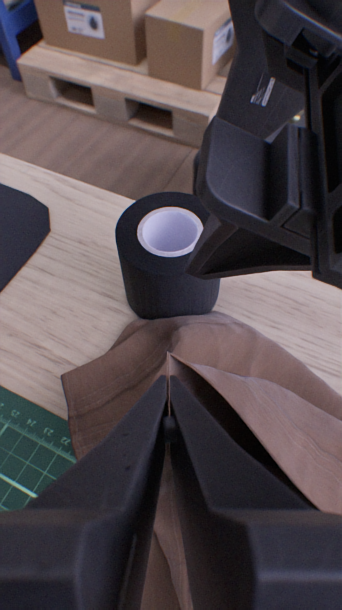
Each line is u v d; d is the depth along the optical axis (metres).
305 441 0.162
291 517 0.056
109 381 0.217
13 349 0.235
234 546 0.054
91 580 0.051
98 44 1.589
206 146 0.108
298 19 0.102
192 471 0.082
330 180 0.099
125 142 1.585
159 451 0.103
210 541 0.069
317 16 0.104
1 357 0.233
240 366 0.208
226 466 0.079
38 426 0.209
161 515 0.160
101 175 1.491
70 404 0.206
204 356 0.204
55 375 0.227
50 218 0.288
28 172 0.313
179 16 1.378
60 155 1.553
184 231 0.231
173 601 0.163
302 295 0.250
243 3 0.162
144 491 0.085
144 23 1.540
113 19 1.489
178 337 0.207
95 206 0.293
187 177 1.476
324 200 0.098
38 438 0.206
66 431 0.207
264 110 0.192
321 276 0.092
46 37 1.663
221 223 0.124
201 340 0.206
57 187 0.304
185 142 1.558
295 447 0.156
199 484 0.075
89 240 0.277
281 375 0.210
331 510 0.153
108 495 0.071
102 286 0.257
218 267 0.174
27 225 0.281
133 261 0.203
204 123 1.458
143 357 0.223
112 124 1.645
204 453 0.084
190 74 1.471
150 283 0.207
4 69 1.868
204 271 0.178
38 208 0.289
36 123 1.657
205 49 1.393
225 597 0.061
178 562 0.154
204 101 1.468
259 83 0.183
